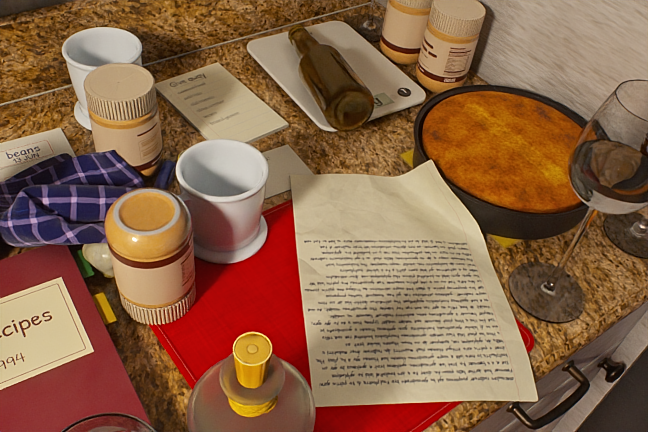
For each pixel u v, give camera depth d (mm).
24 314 565
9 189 681
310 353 594
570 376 833
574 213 695
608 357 932
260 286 640
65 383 525
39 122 779
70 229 602
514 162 731
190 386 563
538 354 624
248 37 952
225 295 629
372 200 738
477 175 713
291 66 880
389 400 569
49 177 693
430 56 865
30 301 575
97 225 620
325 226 703
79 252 625
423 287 659
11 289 581
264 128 806
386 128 838
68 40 743
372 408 563
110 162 685
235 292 632
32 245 622
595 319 661
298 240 685
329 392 569
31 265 601
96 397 520
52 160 722
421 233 710
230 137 787
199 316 609
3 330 552
